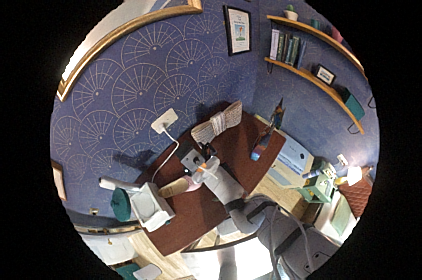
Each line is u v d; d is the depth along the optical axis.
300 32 0.179
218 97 0.644
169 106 0.424
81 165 0.136
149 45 0.178
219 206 0.369
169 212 0.336
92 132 0.172
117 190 0.220
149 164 0.531
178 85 0.386
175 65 0.309
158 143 0.504
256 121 0.558
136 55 0.172
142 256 0.567
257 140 0.386
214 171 0.252
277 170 0.899
